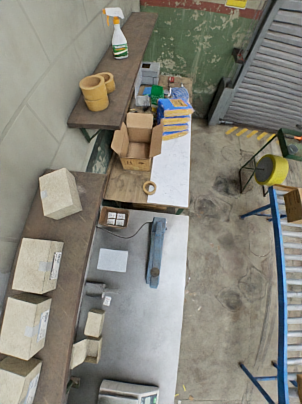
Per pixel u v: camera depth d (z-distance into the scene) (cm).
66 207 39.4
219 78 181.3
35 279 33.0
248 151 228.5
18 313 30.2
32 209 44.9
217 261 174.3
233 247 179.9
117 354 78.6
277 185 137.4
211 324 152.0
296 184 211.9
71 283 38.5
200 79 186.8
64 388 30.5
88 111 59.1
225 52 150.6
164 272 94.7
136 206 170.8
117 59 73.4
